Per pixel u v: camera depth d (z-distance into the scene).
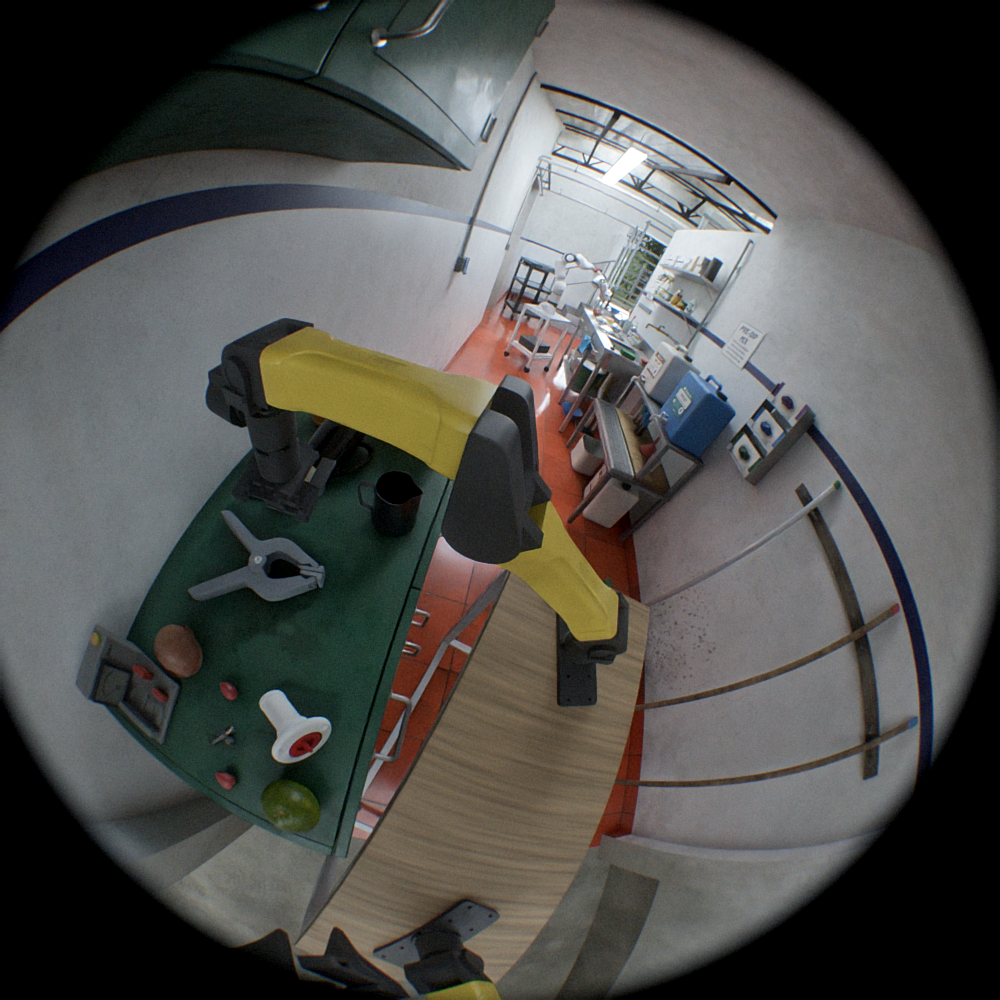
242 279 0.290
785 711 0.476
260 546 0.377
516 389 0.210
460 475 0.187
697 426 1.259
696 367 1.496
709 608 1.056
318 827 0.179
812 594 0.583
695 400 1.212
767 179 0.439
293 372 0.186
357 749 0.277
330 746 0.267
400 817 0.225
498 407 0.219
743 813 0.337
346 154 0.241
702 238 1.549
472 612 0.815
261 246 0.283
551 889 0.162
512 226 2.501
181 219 0.121
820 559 0.592
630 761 0.997
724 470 1.223
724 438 1.265
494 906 0.134
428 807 0.245
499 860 0.200
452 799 0.260
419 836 0.210
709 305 1.498
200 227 0.157
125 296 0.113
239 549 0.386
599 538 1.915
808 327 0.695
